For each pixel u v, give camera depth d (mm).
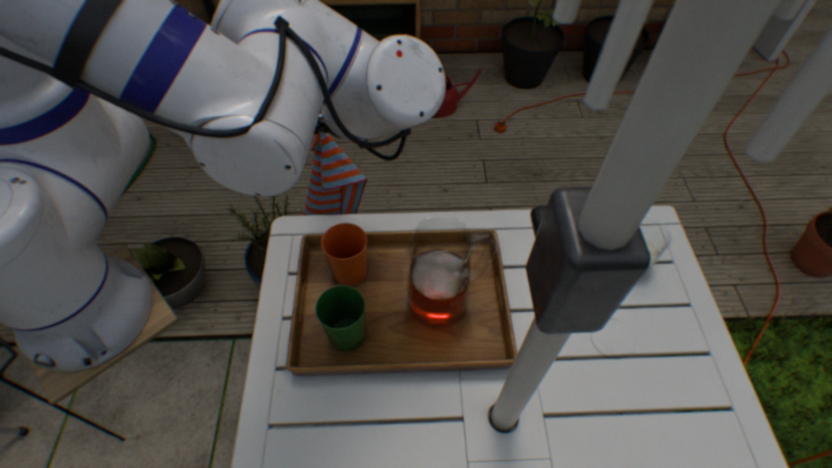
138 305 790
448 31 2383
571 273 342
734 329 1591
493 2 2272
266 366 782
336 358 784
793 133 180
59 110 639
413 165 2026
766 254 1768
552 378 774
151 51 381
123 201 1908
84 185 685
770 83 2349
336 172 920
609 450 712
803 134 2143
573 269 338
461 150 2078
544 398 756
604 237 327
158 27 382
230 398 1467
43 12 349
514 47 2127
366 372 766
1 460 1365
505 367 772
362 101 552
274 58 460
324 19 528
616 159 284
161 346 1563
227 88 412
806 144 2107
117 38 369
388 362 781
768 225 1861
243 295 1669
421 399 754
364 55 540
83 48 365
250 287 1688
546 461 703
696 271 889
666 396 758
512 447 714
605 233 323
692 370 782
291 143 432
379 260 893
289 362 751
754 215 1881
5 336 1580
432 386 766
